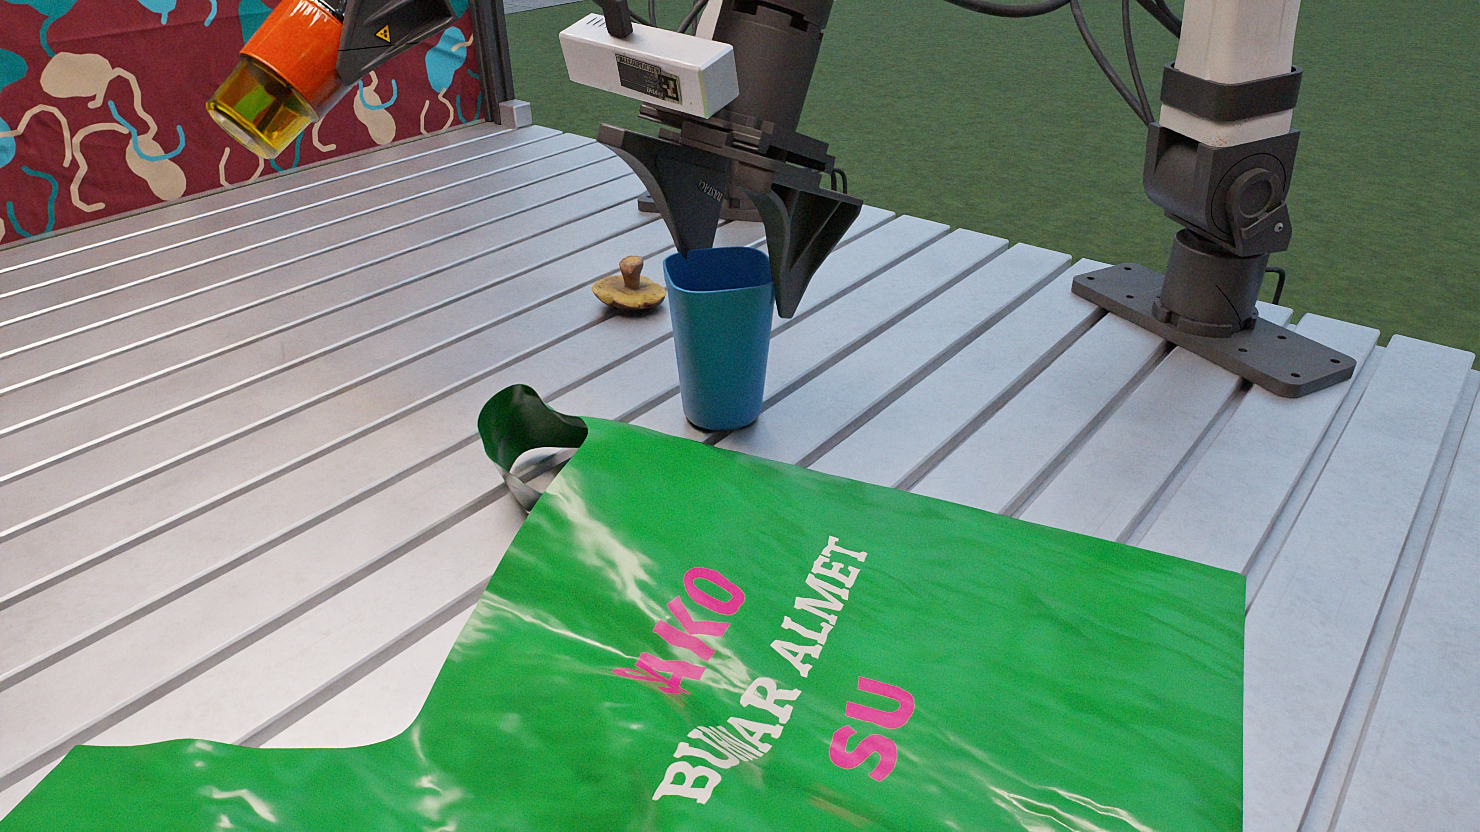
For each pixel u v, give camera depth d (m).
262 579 0.494
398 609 0.474
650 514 0.479
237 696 0.428
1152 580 0.482
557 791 0.363
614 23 0.453
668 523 0.479
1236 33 0.581
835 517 0.524
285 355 0.701
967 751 0.391
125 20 0.898
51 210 0.901
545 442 0.584
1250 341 0.682
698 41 0.443
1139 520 0.540
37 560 0.508
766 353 0.587
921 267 0.826
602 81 0.471
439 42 1.153
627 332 0.727
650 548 0.462
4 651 0.452
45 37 0.855
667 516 0.482
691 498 0.498
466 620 0.467
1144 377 0.686
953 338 0.713
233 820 0.348
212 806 0.353
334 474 0.572
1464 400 0.655
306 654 0.449
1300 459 0.576
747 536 0.490
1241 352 0.668
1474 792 0.380
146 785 0.364
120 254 0.868
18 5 0.833
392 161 1.097
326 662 0.445
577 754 0.371
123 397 0.652
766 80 0.505
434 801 0.378
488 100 1.219
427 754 0.397
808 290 0.788
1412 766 0.391
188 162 0.980
